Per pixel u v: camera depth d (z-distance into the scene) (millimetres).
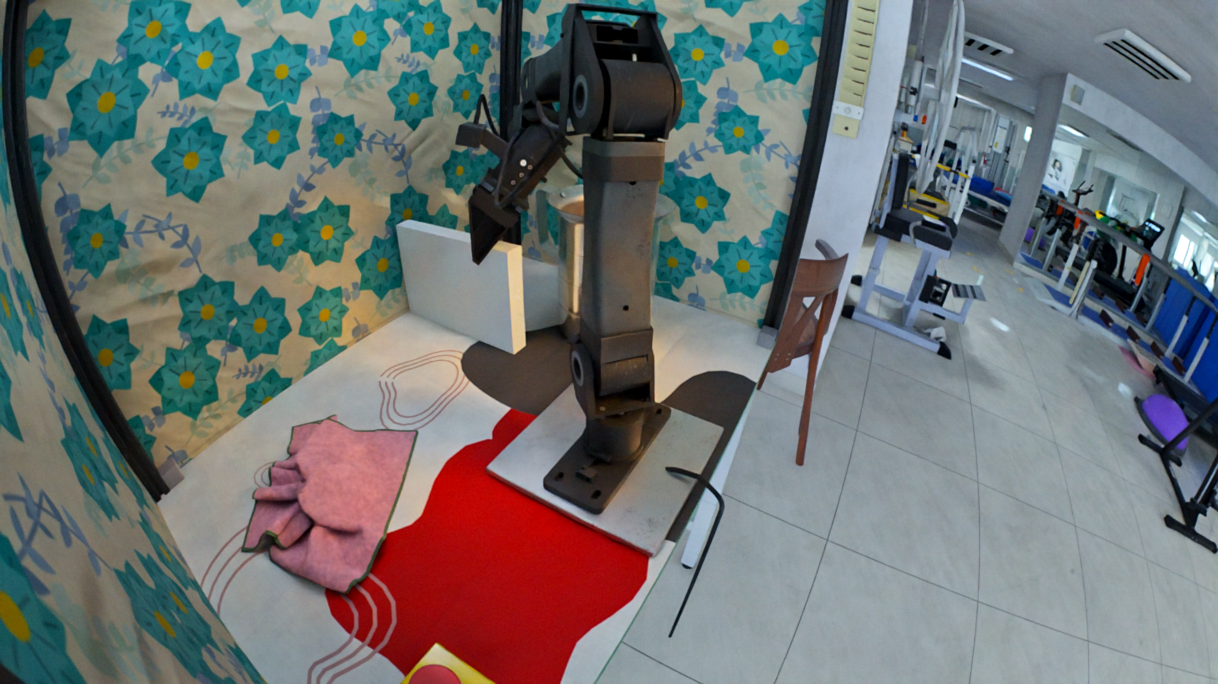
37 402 126
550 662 354
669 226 805
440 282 708
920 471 1574
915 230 2134
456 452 542
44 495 92
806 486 1508
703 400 653
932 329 2449
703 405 645
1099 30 1321
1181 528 1110
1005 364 2300
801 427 1527
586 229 412
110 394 316
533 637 372
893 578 1205
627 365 469
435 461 527
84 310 273
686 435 580
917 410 1878
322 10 406
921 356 2262
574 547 453
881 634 1057
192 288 413
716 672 997
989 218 5916
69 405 200
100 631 82
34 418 113
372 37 497
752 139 655
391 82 567
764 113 623
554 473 504
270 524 409
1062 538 1256
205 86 322
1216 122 904
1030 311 3103
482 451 547
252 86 380
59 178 192
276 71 399
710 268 811
